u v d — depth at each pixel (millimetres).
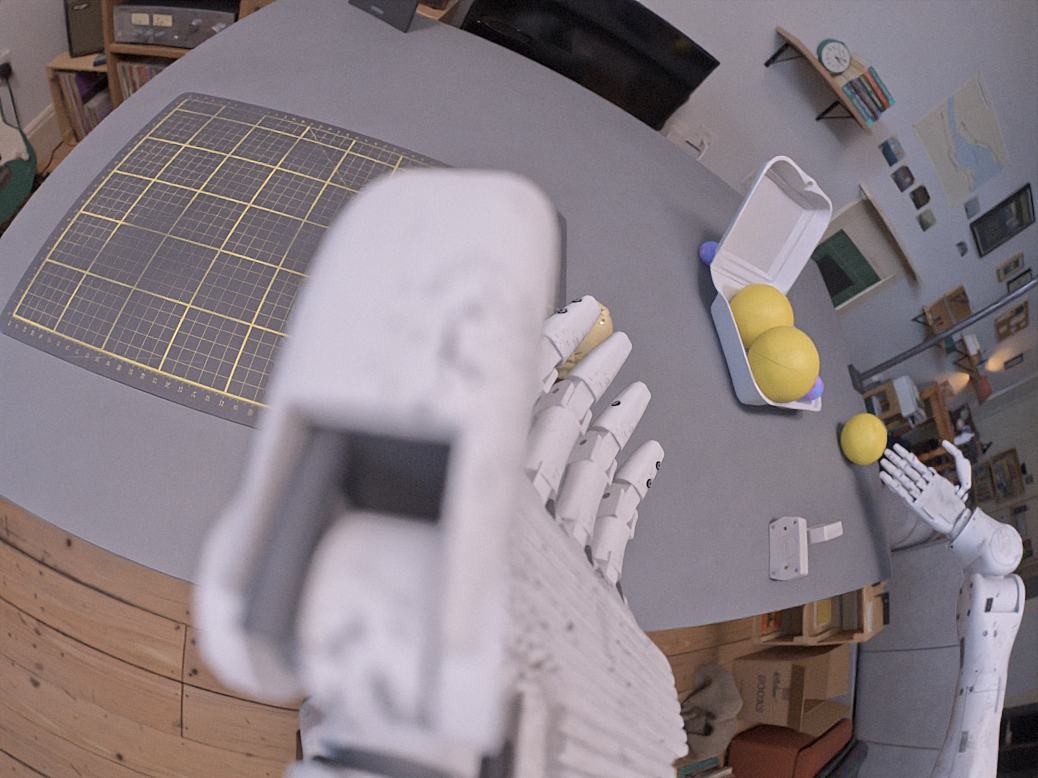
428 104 413
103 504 151
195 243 231
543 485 106
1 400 123
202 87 278
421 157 366
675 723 66
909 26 570
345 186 311
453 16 865
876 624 953
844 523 502
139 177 219
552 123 519
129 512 159
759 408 474
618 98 984
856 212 1290
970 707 188
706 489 371
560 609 54
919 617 931
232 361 221
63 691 351
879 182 1147
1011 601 228
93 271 183
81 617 465
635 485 143
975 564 313
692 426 395
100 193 197
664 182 607
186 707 518
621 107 1008
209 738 509
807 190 437
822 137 1073
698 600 316
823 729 810
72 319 167
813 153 1144
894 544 1125
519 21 807
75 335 166
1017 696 966
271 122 300
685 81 895
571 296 384
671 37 788
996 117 634
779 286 554
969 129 750
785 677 998
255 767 526
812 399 481
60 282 166
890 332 1961
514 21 808
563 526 97
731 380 463
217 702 562
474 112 446
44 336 152
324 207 294
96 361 171
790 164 398
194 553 172
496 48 571
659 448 155
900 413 2256
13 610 350
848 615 1134
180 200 234
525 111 502
